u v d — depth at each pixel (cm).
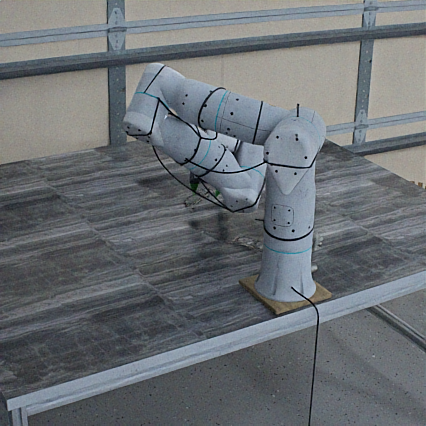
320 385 302.9
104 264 227.4
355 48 378.5
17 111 313.1
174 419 283.4
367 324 341.5
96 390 184.8
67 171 287.9
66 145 327.6
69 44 313.7
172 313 205.3
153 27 326.6
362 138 397.5
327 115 384.2
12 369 182.0
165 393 296.6
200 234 245.7
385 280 222.9
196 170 225.8
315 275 224.7
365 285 220.2
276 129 196.3
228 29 343.9
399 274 226.1
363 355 321.0
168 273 223.7
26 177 282.2
